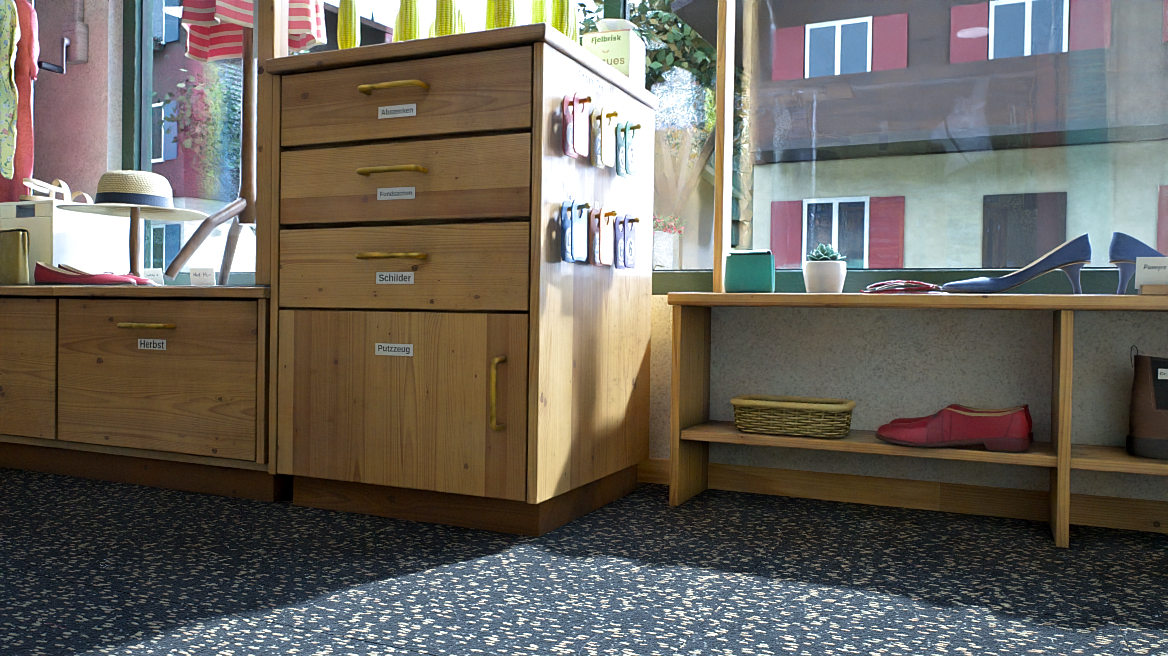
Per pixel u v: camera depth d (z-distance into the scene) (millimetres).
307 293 1772
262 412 1822
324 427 1756
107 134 2938
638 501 1945
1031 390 1830
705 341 2063
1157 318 1740
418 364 1665
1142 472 1562
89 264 2559
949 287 1701
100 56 2950
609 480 1917
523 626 1159
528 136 1569
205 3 2127
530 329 1569
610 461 1868
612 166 1754
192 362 1900
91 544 1524
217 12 2062
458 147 1627
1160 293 1540
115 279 2162
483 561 1458
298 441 1783
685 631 1150
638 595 1294
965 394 1881
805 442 1800
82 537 1569
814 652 1085
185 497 1913
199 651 1058
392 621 1170
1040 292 1867
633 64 1986
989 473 1863
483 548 1538
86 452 2109
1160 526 1733
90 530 1619
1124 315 1762
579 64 1691
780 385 2040
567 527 1699
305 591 1288
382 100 1696
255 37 1862
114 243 2630
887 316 1944
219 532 1619
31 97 2933
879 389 1952
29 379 2115
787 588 1339
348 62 1713
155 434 1946
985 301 1645
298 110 1779
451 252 1635
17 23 2655
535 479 1566
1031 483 1831
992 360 1860
